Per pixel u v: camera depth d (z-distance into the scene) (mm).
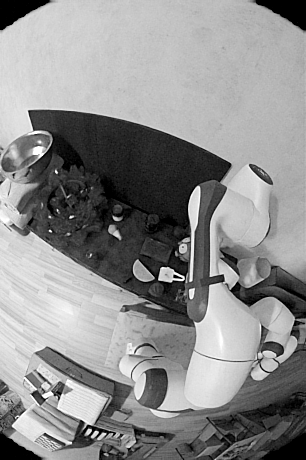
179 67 312
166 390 181
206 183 277
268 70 182
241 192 305
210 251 231
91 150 805
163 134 576
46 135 709
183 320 1379
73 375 802
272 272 983
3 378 593
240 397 960
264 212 260
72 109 593
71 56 297
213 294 202
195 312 205
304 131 275
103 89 464
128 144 687
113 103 523
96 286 1392
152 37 216
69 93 500
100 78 413
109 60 328
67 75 399
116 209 908
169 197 898
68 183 885
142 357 471
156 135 593
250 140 443
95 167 926
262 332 1384
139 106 508
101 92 480
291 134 321
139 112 534
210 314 192
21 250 1364
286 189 509
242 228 264
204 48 215
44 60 287
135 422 762
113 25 163
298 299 903
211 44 191
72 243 884
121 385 1003
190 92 389
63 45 226
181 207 926
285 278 1021
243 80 265
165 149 639
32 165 626
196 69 300
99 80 423
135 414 830
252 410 782
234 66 235
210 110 421
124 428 630
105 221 974
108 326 1258
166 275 872
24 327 1047
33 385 498
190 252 275
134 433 604
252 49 142
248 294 1268
